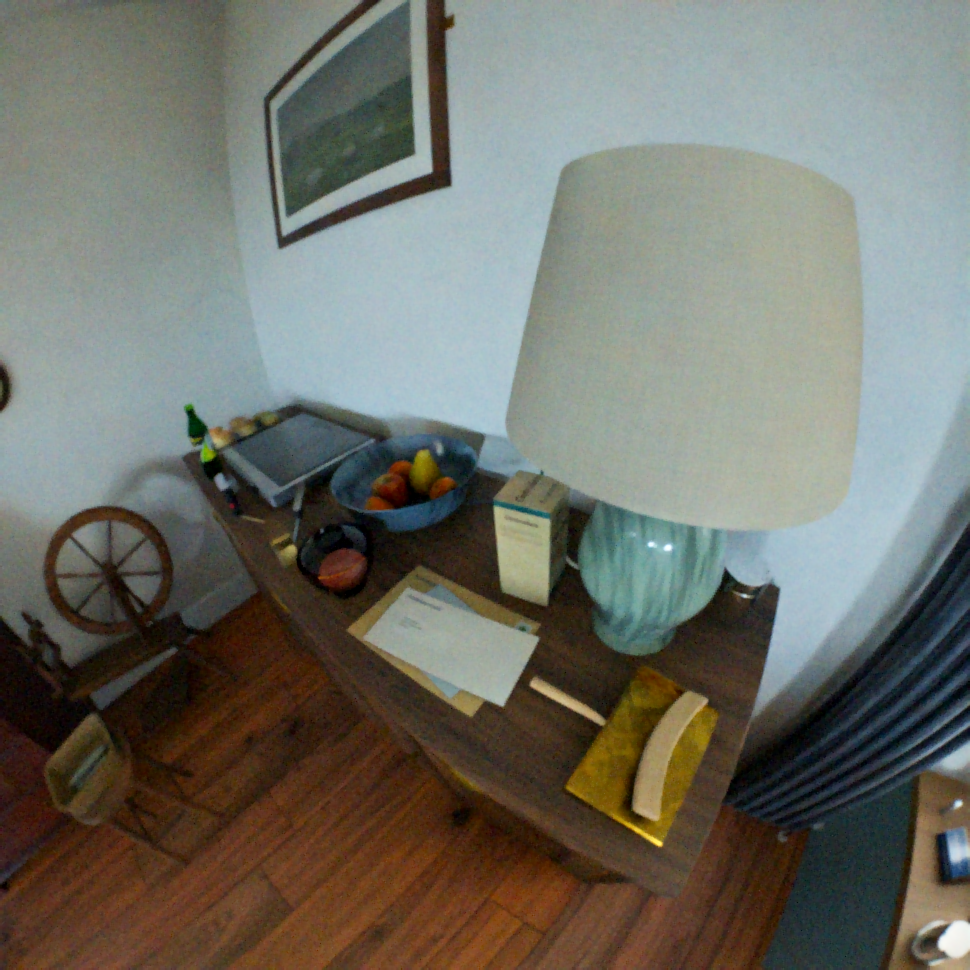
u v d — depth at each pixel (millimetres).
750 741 785
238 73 595
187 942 428
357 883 739
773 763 638
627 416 209
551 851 645
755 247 147
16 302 469
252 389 1408
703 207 147
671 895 232
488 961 580
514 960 583
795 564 529
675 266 167
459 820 933
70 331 684
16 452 620
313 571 494
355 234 727
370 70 441
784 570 546
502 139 443
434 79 405
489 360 706
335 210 699
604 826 299
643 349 192
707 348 175
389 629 505
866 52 126
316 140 613
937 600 317
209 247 999
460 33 340
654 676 423
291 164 701
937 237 206
